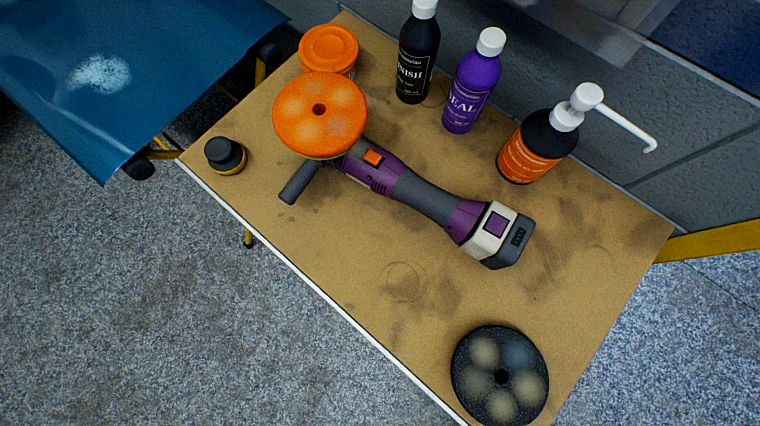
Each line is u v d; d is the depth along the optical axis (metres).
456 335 0.472
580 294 0.485
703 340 1.265
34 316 1.348
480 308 0.483
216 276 1.379
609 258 0.500
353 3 0.630
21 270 1.406
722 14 0.294
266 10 0.738
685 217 0.490
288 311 1.331
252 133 0.577
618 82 0.404
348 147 0.429
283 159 0.561
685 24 0.317
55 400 1.255
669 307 1.303
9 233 1.456
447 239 0.514
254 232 0.523
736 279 1.328
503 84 0.532
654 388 1.221
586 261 0.499
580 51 0.406
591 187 0.534
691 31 0.318
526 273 0.496
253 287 1.363
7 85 0.694
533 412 0.416
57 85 0.687
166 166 1.535
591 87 0.361
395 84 0.600
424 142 0.564
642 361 1.248
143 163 0.663
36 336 1.325
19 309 1.358
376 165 0.467
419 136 0.568
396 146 0.563
